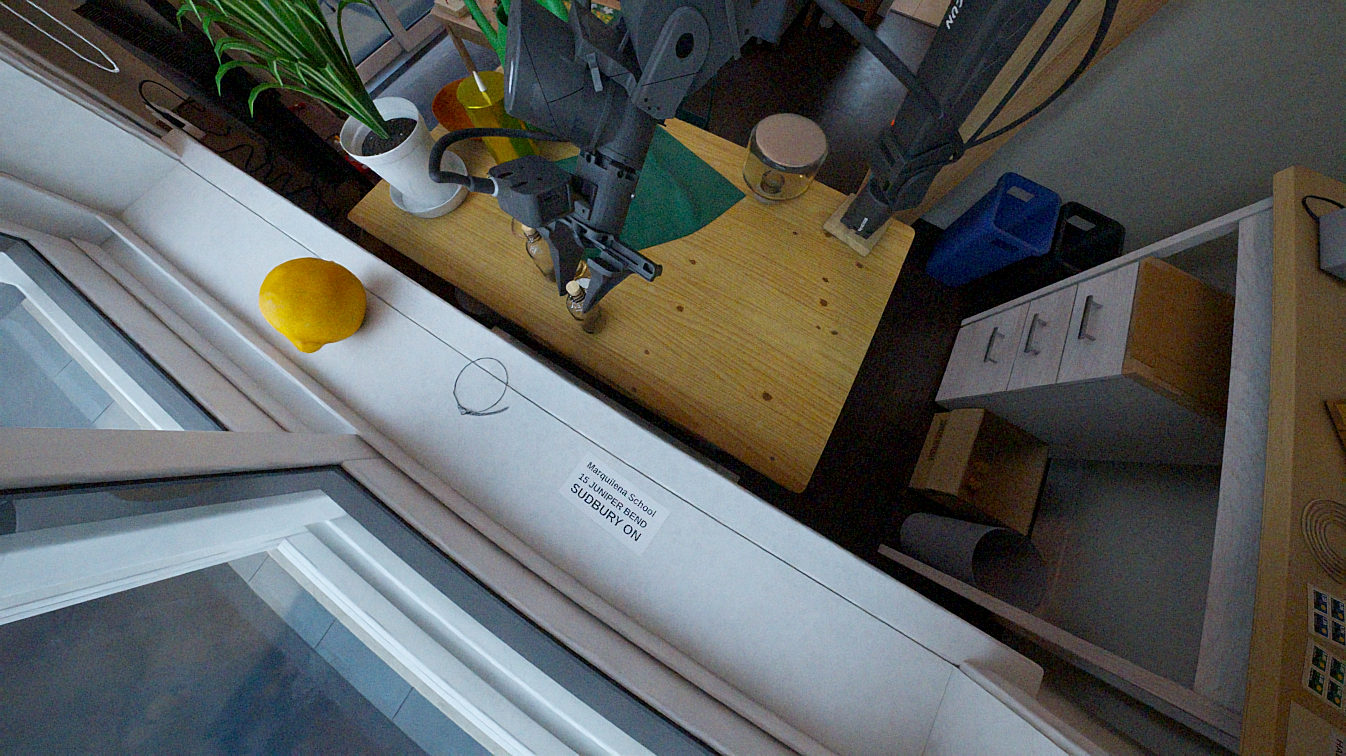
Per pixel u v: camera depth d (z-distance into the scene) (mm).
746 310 407
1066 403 809
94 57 922
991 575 879
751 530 250
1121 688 669
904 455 1126
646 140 218
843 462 1123
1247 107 696
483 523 240
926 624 231
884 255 428
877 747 211
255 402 258
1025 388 850
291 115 544
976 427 957
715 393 380
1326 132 662
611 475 262
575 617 211
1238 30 626
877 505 1084
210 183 348
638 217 443
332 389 281
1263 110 687
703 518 253
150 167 341
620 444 268
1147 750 555
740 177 463
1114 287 753
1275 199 530
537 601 204
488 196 457
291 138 619
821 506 1086
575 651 187
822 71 1644
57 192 298
